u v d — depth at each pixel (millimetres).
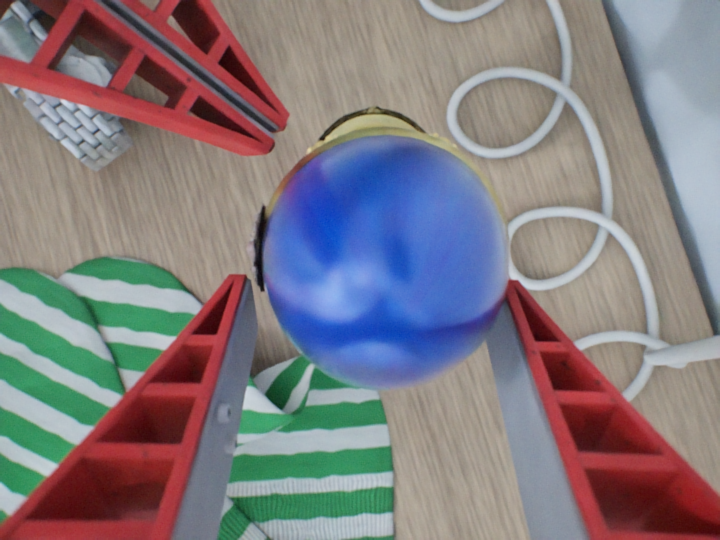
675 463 82
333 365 94
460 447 259
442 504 257
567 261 267
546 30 275
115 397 252
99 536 72
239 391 110
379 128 109
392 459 257
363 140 106
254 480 251
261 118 125
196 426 86
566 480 81
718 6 223
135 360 255
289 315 95
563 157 271
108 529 73
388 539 253
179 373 103
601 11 277
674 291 268
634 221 269
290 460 253
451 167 100
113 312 256
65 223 261
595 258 263
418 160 97
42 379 251
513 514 258
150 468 84
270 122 127
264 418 230
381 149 100
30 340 253
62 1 105
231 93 120
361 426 256
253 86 125
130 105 109
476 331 93
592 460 82
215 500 92
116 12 109
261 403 229
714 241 263
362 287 84
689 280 268
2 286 256
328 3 273
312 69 270
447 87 271
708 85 239
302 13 272
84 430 250
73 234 261
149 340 256
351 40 272
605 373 264
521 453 100
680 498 82
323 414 256
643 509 89
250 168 265
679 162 270
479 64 273
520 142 271
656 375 264
